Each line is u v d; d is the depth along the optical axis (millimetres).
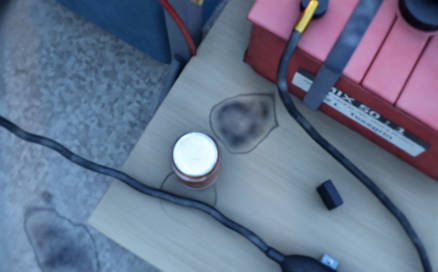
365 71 752
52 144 838
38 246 1451
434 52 757
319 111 928
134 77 1540
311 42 758
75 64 1546
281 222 893
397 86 748
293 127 922
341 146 917
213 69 940
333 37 760
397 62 754
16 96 1528
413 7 740
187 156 799
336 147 917
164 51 1351
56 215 1467
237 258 882
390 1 771
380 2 768
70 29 1565
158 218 893
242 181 905
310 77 822
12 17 1572
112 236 887
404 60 755
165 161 910
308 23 747
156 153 912
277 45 790
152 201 898
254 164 910
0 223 1461
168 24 927
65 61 1547
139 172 906
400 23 765
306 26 746
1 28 1565
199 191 901
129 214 893
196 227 891
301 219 894
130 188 901
